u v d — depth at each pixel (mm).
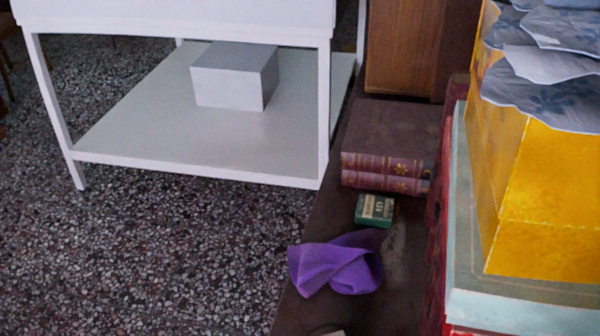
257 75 1962
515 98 160
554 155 200
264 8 1318
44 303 1525
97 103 2622
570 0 159
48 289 1575
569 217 218
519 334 259
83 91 2744
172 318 1487
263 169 1730
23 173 2111
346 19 3627
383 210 787
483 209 271
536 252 238
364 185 856
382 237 765
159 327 1461
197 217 1861
